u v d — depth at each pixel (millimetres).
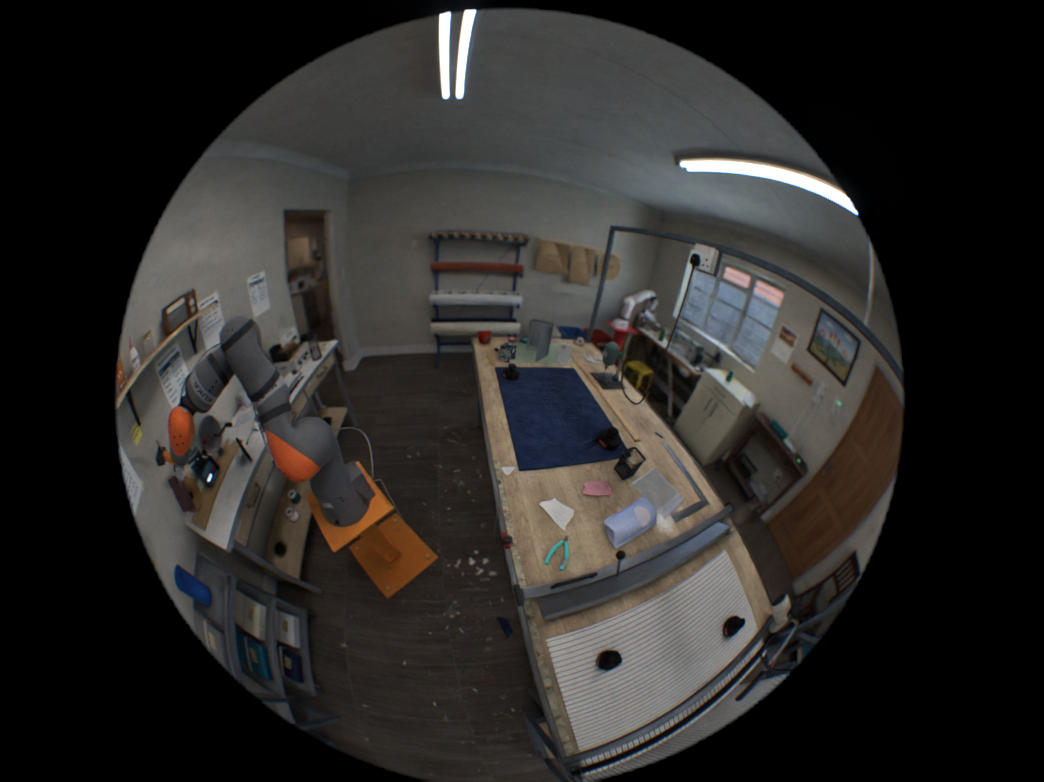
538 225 2577
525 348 1741
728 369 2093
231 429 738
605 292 3301
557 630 447
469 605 1078
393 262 2530
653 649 348
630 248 2888
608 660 333
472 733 320
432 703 485
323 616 757
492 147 1436
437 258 2591
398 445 2010
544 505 782
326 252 1909
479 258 2742
